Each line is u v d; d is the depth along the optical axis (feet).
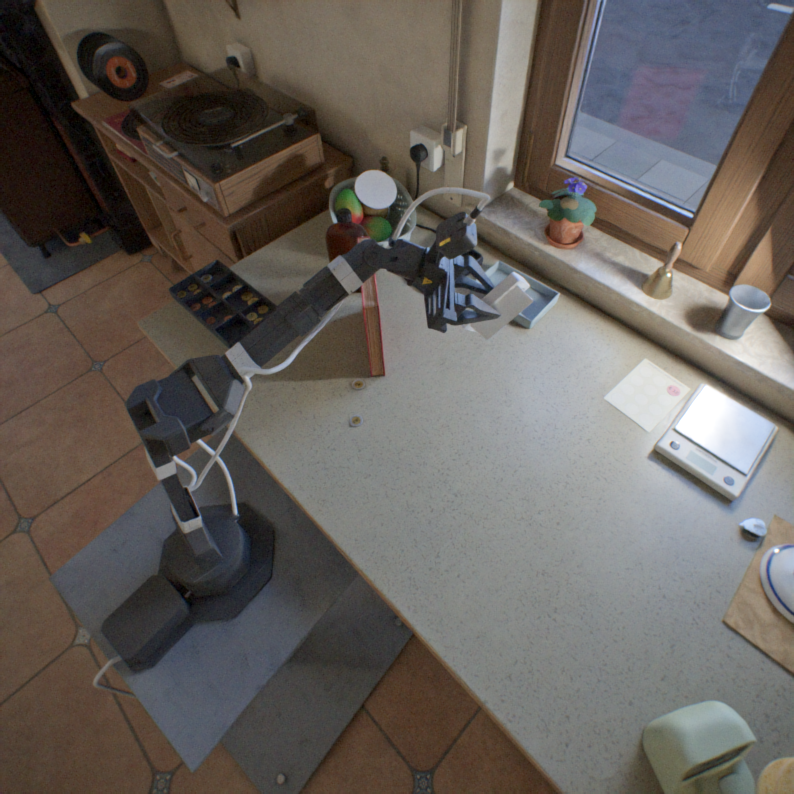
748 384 3.407
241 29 5.339
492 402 3.418
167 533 3.235
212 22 5.667
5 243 8.409
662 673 2.449
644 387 3.460
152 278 7.844
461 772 4.153
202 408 2.119
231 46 5.466
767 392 3.339
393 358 3.662
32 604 5.007
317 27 4.482
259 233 4.811
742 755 2.098
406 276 2.367
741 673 2.443
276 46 5.068
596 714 2.356
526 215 4.236
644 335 3.808
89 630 2.901
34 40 5.934
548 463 3.138
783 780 2.162
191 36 6.185
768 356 3.294
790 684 2.413
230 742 4.270
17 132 6.985
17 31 5.790
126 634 2.724
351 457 3.192
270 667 2.771
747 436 3.124
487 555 2.809
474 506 2.982
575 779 2.216
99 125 5.627
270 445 3.254
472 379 3.536
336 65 4.586
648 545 2.821
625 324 3.880
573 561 2.778
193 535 2.618
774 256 3.192
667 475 3.071
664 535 2.852
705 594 2.660
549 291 3.952
